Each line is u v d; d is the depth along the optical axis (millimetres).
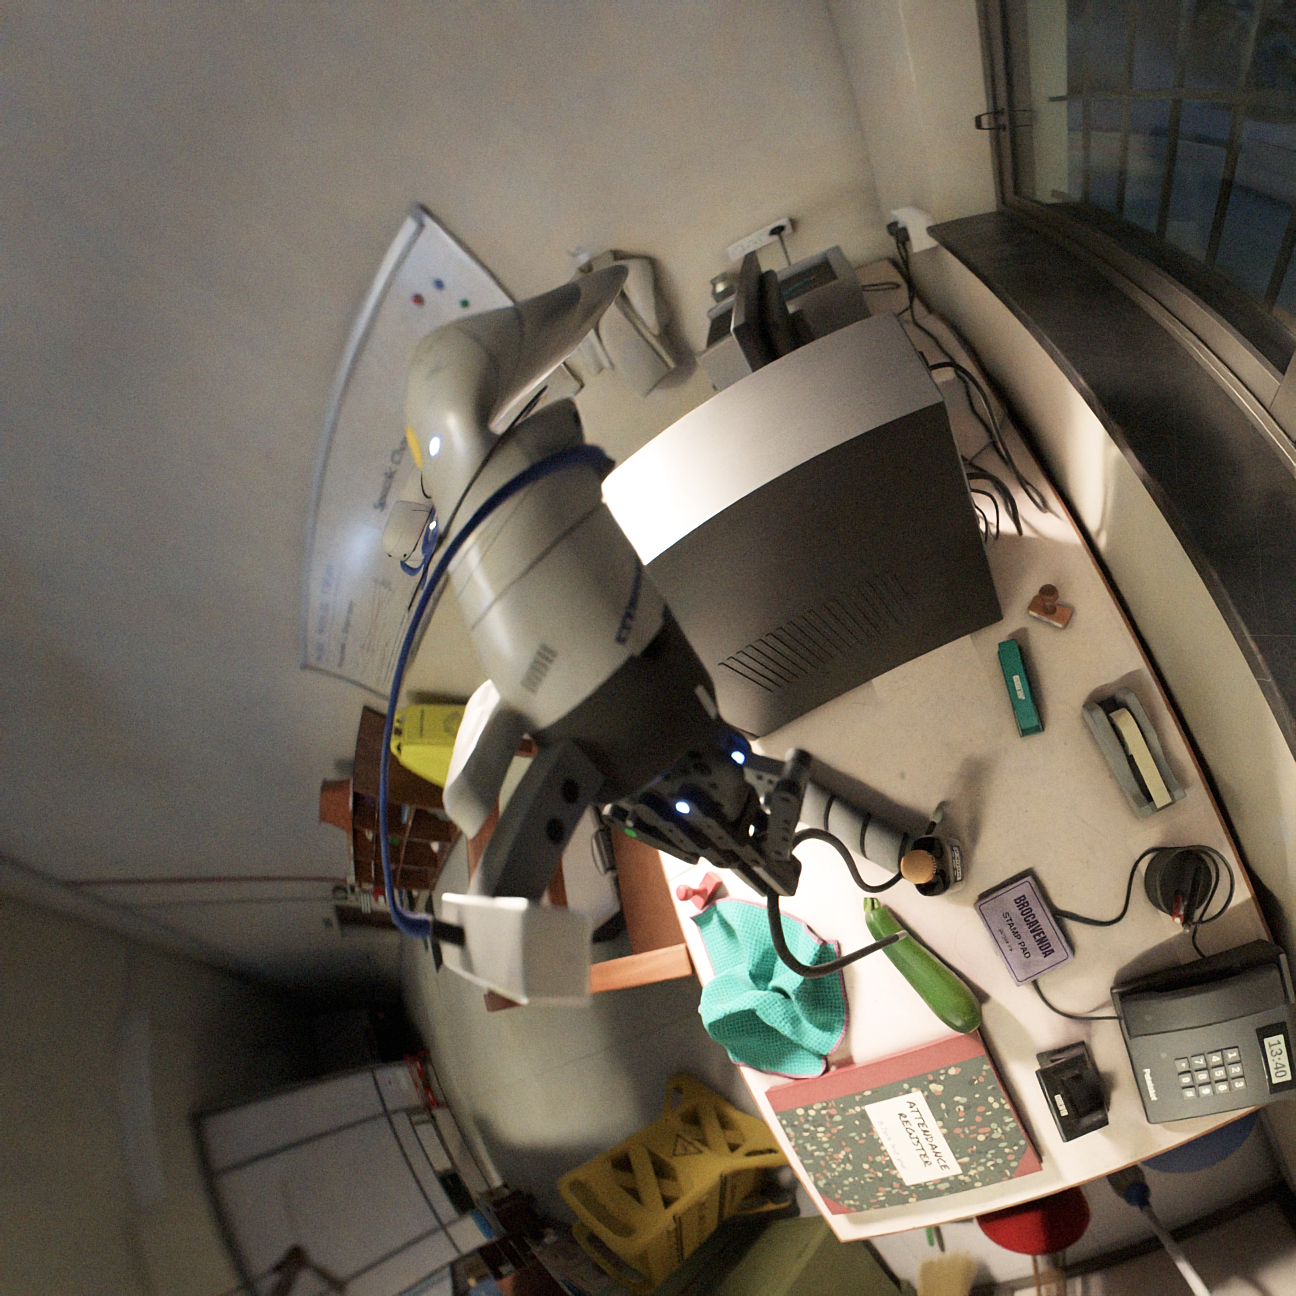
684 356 760
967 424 647
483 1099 1245
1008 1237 1060
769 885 251
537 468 56
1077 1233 1041
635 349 530
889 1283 1154
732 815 199
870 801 606
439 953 1309
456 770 76
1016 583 625
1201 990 506
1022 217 385
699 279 474
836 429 261
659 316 497
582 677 109
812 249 623
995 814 604
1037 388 538
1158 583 522
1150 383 366
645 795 176
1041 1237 1079
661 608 136
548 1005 1315
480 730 87
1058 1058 553
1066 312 376
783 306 392
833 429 261
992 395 652
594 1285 597
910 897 597
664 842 210
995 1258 1268
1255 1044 525
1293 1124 945
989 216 406
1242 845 637
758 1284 816
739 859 238
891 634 528
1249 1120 950
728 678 444
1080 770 608
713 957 588
